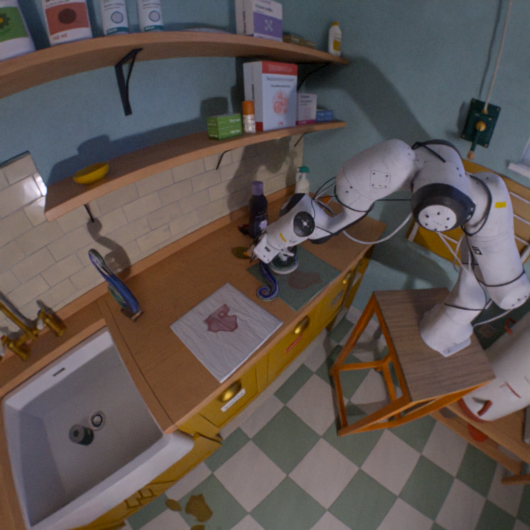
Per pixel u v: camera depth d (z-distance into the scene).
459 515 0.627
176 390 0.553
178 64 0.581
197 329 0.697
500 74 0.404
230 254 0.962
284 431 1.168
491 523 0.521
